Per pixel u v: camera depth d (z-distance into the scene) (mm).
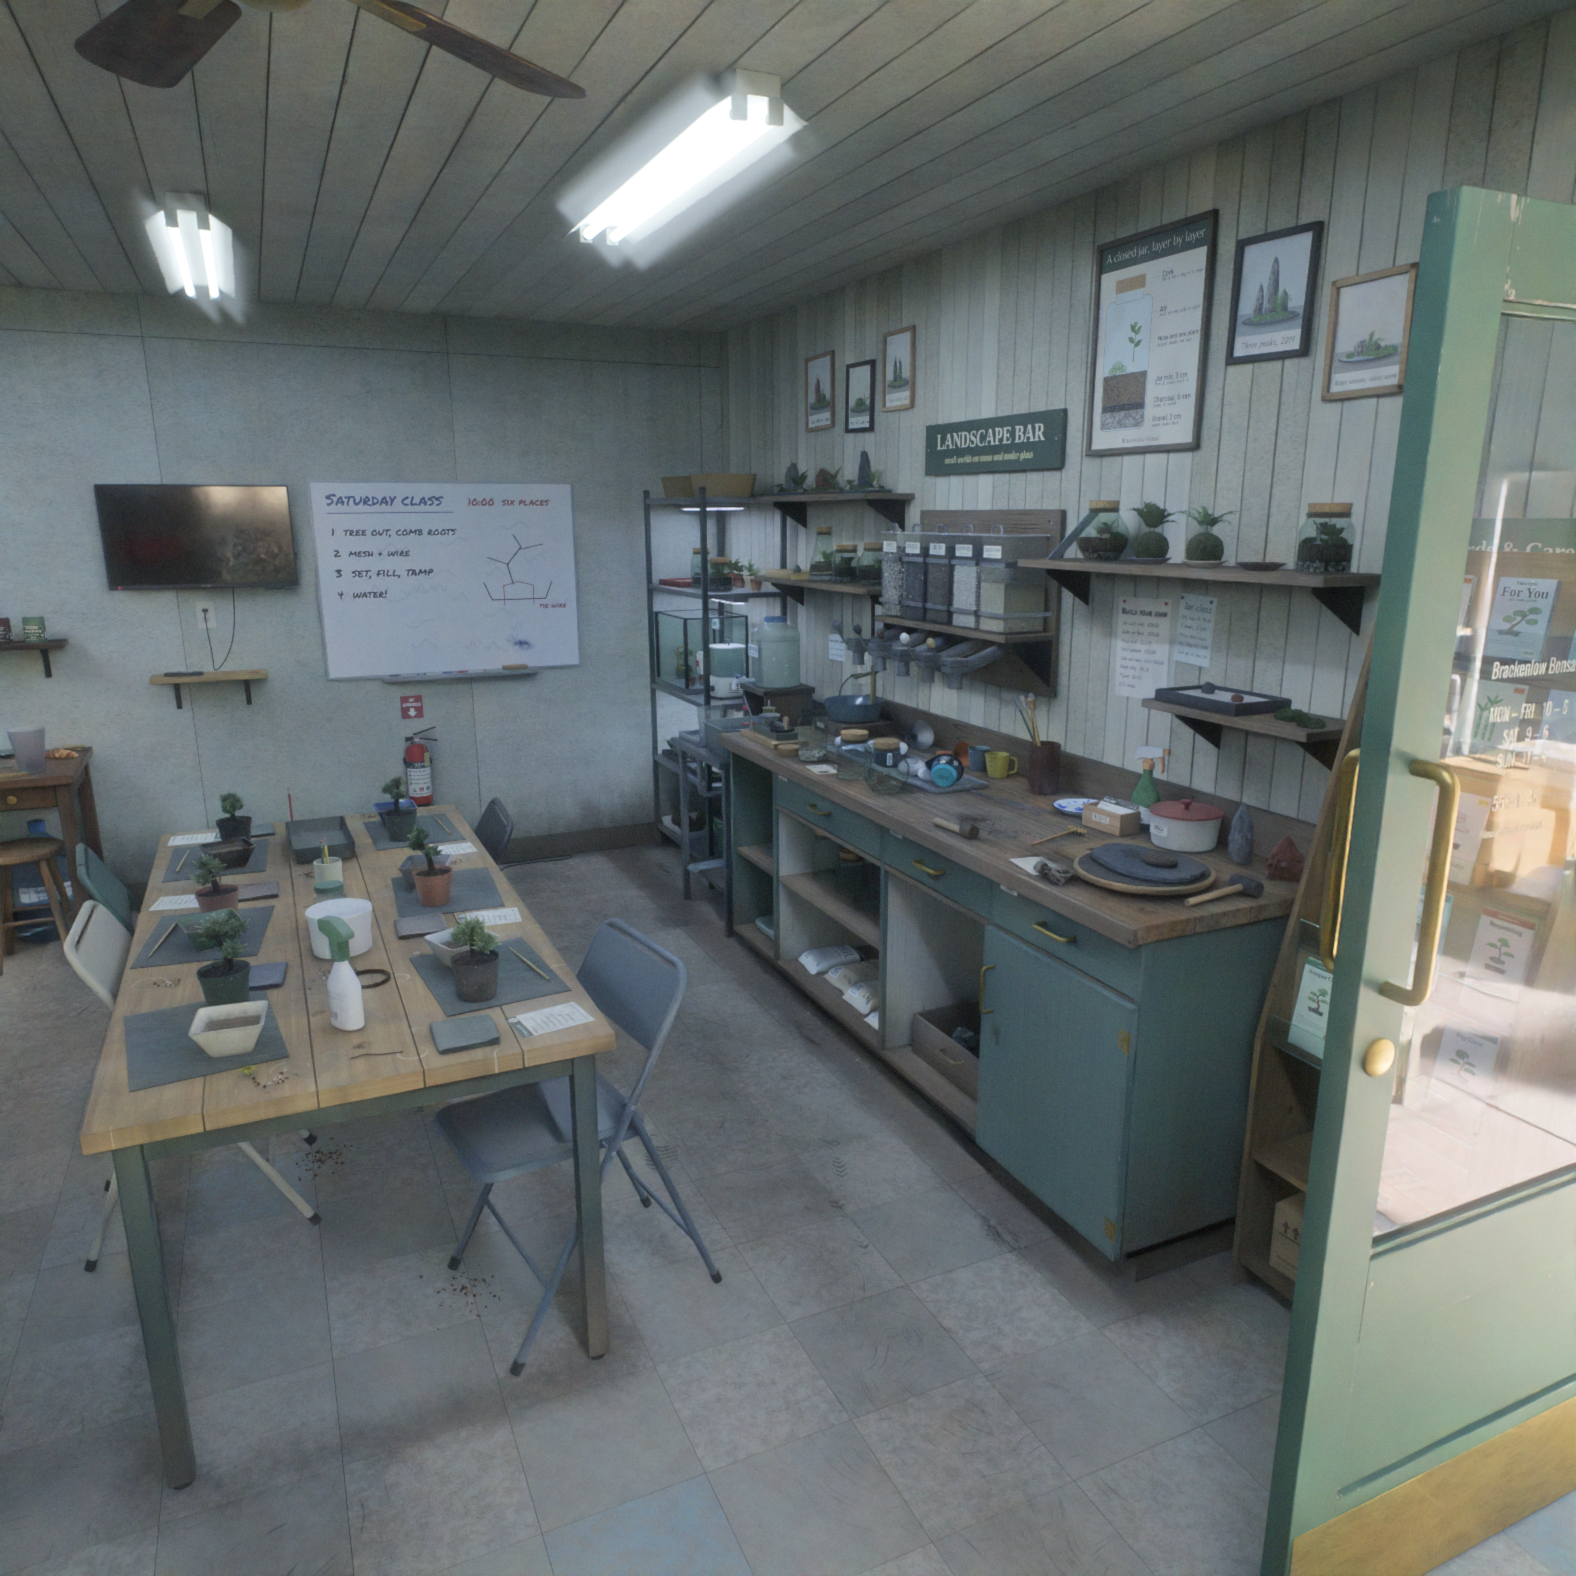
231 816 3429
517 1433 2219
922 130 2680
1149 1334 2483
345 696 5351
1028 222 3461
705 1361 2407
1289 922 2456
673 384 5674
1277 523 2741
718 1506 2056
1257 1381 2348
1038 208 3371
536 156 2869
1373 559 2516
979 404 3788
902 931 3489
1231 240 2773
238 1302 2590
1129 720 3286
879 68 2314
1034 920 2740
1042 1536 1994
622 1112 2523
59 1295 2614
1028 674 3661
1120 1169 2516
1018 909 2796
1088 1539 1988
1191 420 2941
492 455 5389
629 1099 2389
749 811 4541
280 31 2122
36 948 4700
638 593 5835
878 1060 3726
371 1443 2197
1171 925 2398
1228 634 2916
